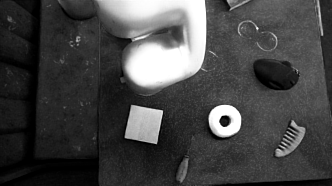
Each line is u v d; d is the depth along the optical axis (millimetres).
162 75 257
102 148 583
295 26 650
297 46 641
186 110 604
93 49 928
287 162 593
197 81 617
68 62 917
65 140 872
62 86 902
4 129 746
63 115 885
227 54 631
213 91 614
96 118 888
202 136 596
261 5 656
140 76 251
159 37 269
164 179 577
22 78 840
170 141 591
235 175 584
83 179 739
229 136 571
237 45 636
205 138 595
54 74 908
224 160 589
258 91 618
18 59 826
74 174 813
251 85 620
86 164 890
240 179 583
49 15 943
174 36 273
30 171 802
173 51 263
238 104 611
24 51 859
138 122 590
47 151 864
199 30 246
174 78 275
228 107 577
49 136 872
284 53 637
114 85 608
